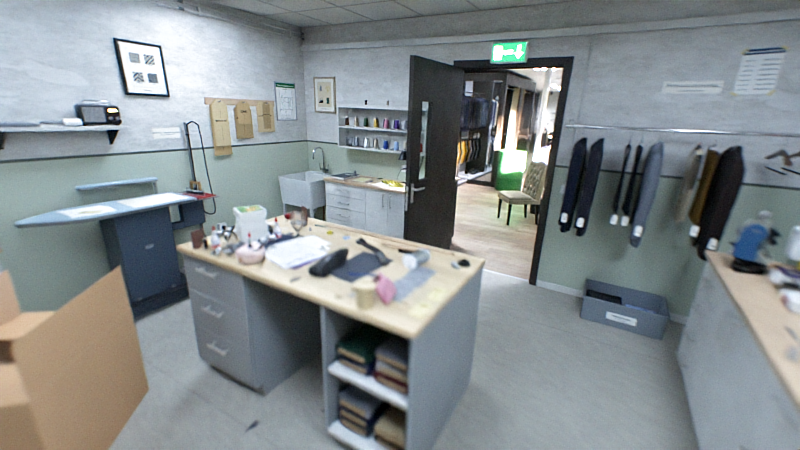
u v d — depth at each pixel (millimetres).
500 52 3365
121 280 2010
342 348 1785
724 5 2618
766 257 2033
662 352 2820
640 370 2610
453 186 3972
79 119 2750
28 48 2550
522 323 3117
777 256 2814
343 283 1778
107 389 1885
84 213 2682
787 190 2695
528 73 8756
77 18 2733
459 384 2180
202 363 2509
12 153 2573
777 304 1752
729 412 1658
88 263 3056
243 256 1903
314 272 1803
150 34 3138
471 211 6508
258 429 2022
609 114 3110
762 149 2704
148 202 3023
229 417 2093
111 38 2919
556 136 3345
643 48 2892
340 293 1683
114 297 1946
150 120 3250
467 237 5167
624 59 2968
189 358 2554
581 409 2244
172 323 2942
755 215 2814
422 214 3471
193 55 3462
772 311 1686
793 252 1835
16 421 1447
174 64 3336
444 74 3302
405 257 1969
